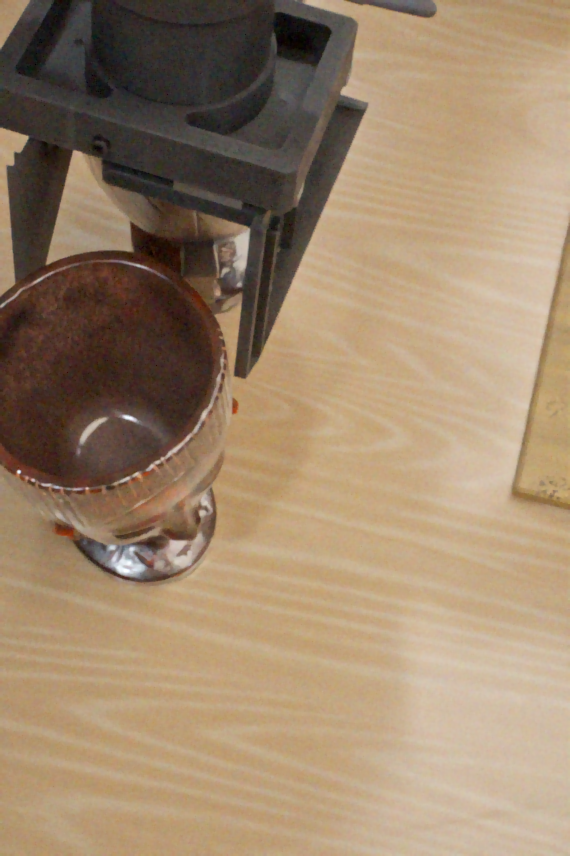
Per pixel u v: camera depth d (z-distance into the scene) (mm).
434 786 623
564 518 661
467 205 709
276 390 677
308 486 663
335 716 631
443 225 705
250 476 664
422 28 739
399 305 691
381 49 734
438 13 742
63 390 600
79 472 608
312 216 552
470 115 724
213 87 482
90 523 546
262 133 501
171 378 597
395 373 681
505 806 621
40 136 495
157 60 471
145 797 619
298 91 513
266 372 679
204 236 615
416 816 619
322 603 646
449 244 702
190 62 471
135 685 633
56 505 534
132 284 561
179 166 487
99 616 642
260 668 637
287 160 478
